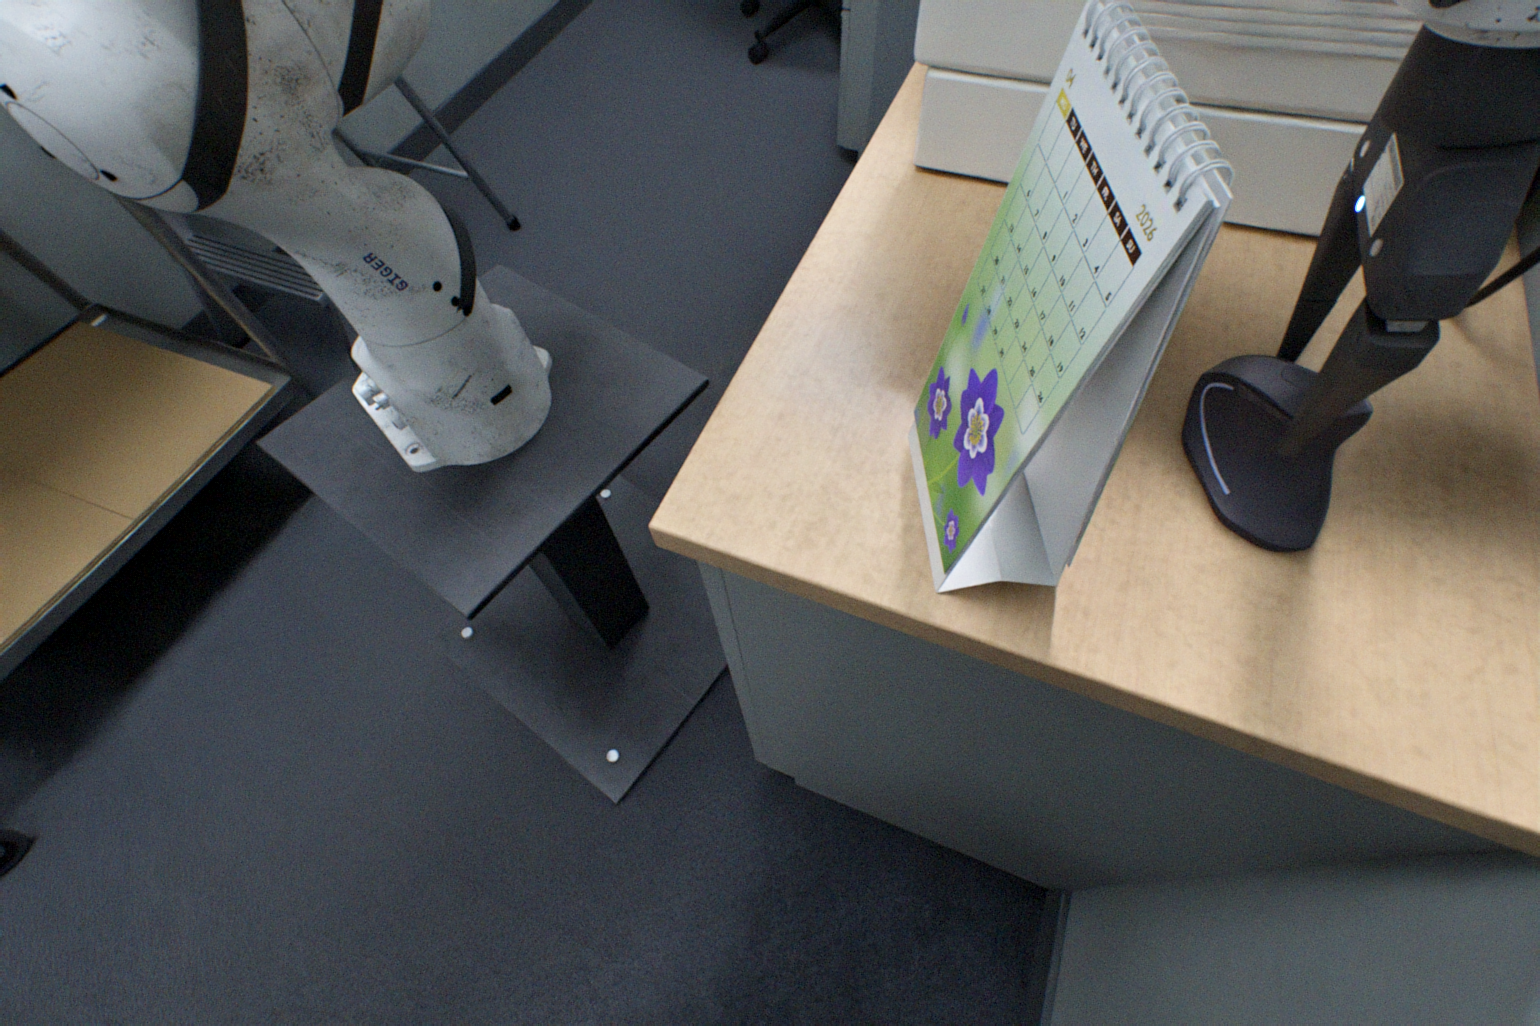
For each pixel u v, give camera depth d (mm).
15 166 1193
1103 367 255
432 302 526
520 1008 887
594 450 661
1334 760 313
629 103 1980
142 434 1118
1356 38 394
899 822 943
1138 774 444
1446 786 306
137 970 935
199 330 1500
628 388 699
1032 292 254
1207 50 420
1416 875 382
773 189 1739
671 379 702
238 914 961
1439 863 371
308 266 480
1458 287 238
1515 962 321
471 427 629
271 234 439
